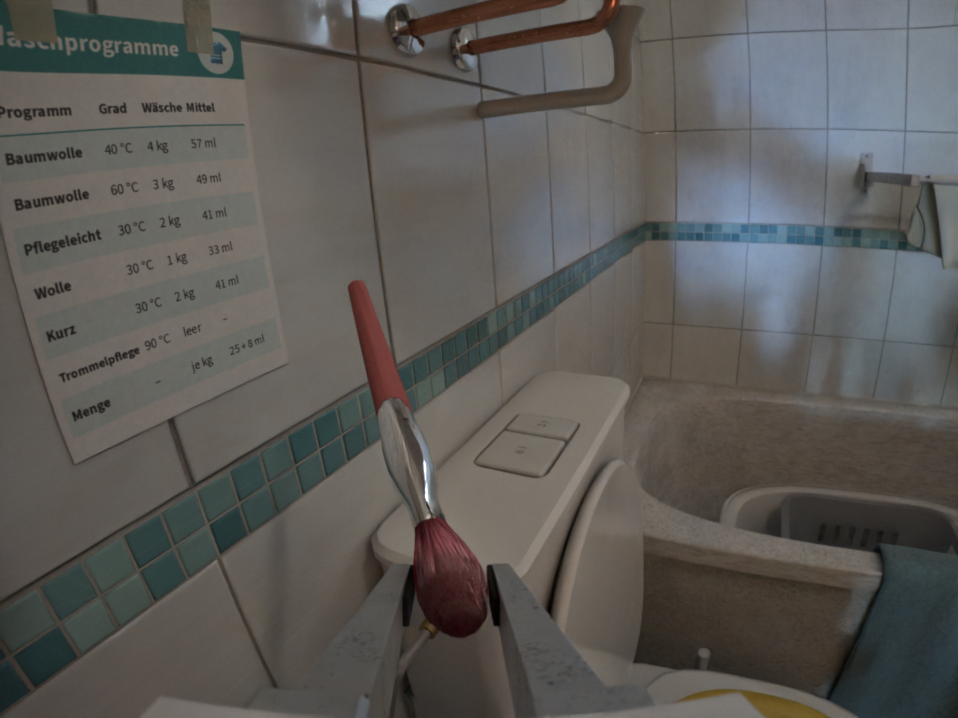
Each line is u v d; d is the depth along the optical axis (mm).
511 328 644
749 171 1247
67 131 189
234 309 286
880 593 680
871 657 716
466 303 536
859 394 1270
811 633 789
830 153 1132
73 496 206
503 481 469
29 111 172
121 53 204
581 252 884
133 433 234
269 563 322
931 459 1146
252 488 308
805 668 814
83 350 209
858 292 1199
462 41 465
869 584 701
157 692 241
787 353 1341
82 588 208
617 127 1064
